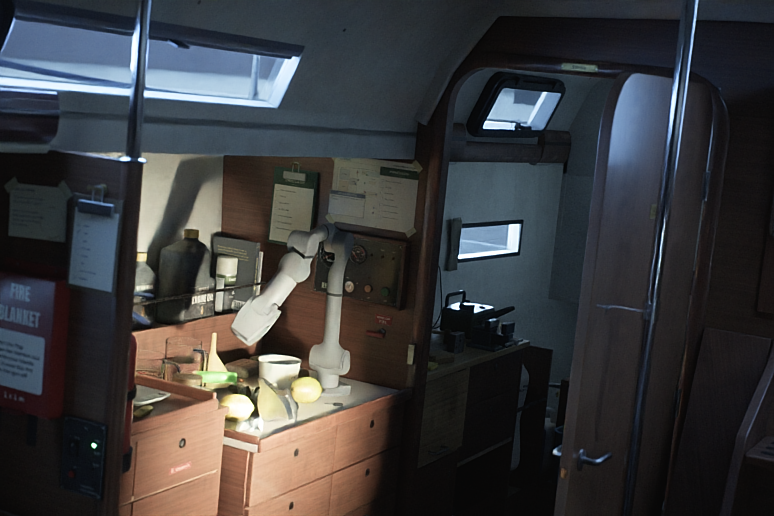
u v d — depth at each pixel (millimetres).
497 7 3811
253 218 4316
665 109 3139
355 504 3875
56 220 2582
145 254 3870
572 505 2977
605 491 3184
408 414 4086
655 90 3048
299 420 3607
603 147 2834
